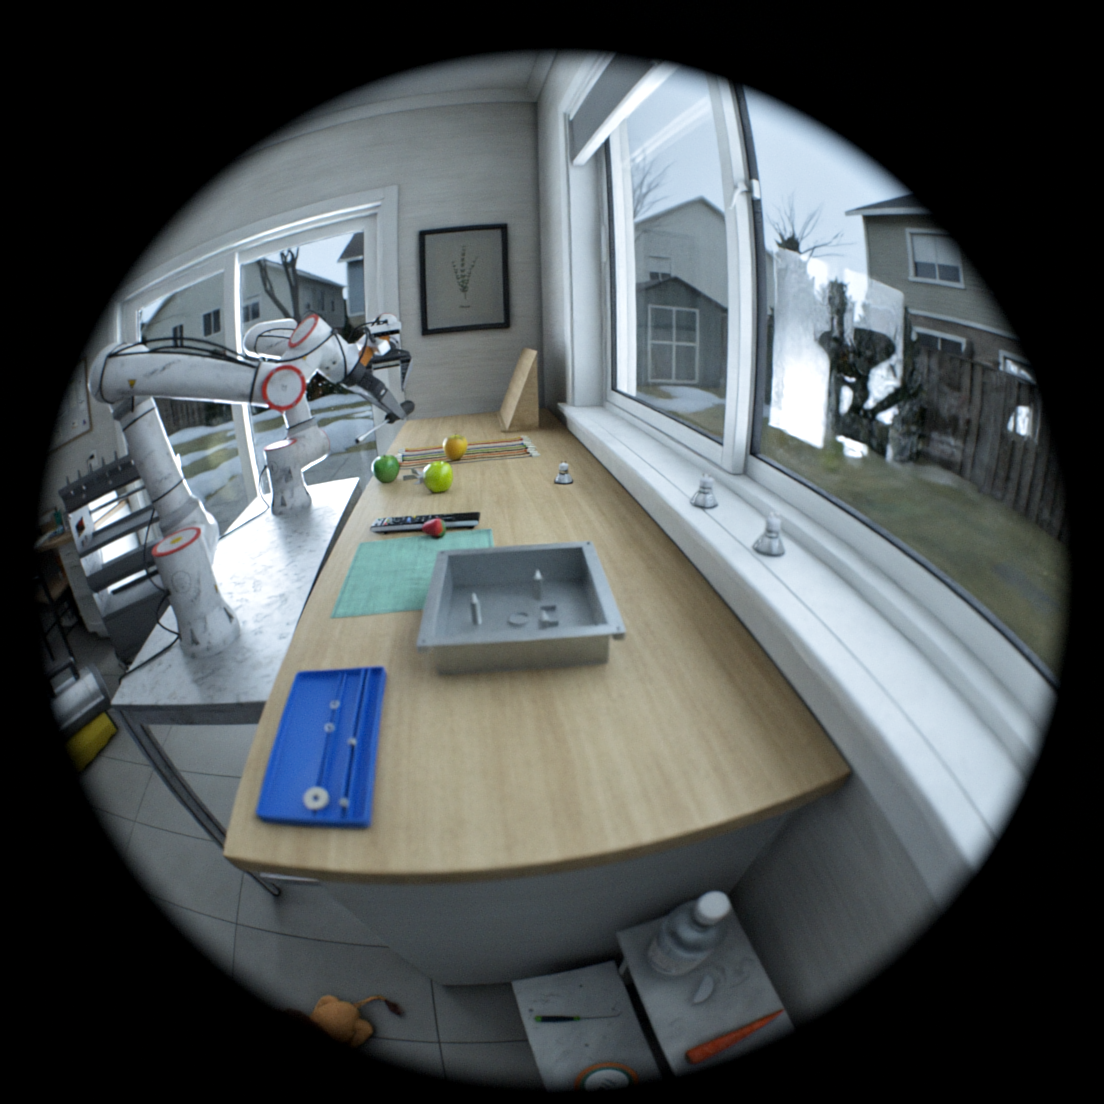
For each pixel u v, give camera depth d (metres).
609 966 0.678
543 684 0.578
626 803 0.420
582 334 1.520
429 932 0.553
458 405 2.239
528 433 1.751
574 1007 0.592
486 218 1.792
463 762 0.470
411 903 0.486
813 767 0.428
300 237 1.715
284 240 1.696
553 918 0.567
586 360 1.568
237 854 0.325
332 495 1.443
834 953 0.359
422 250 1.801
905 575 0.481
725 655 0.612
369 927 0.531
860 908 0.343
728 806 0.404
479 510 1.079
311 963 0.764
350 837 0.374
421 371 2.123
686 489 0.859
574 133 1.090
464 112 1.427
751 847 0.562
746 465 0.863
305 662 0.608
